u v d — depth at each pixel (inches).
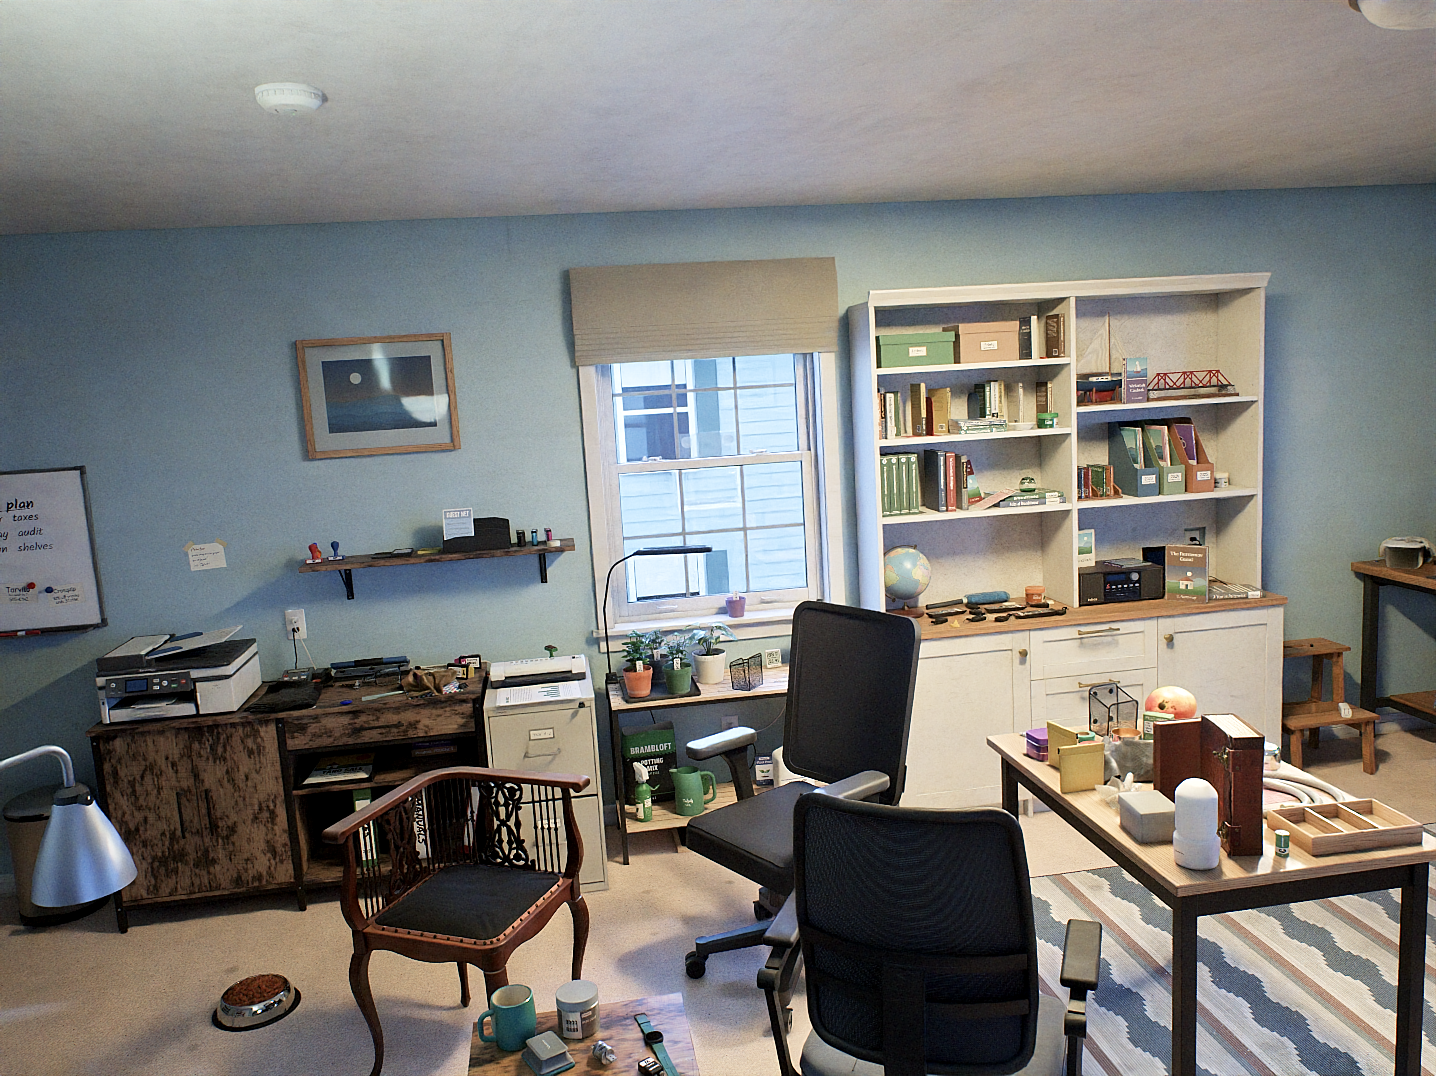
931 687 164.29
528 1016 79.52
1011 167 146.53
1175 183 168.84
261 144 108.55
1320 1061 108.01
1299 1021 114.61
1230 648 171.32
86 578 159.31
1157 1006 118.80
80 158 109.79
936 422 172.70
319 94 90.61
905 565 168.82
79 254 153.87
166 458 159.33
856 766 131.63
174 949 144.59
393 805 115.48
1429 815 162.52
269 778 150.09
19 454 156.16
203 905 156.93
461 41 80.48
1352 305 185.66
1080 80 102.50
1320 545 190.88
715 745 132.37
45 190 124.18
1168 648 169.27
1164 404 169.98
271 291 158.50
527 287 164.05
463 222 161.36
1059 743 109.60
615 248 165.29
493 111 101.18
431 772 122.98
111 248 154.42
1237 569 181.18
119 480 158.73
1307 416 187.14
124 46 77.07
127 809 147.67
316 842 163.20
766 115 109.07
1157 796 95.15
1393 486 191.58
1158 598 175.10
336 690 157.96
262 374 159.84
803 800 76.43
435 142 112.21
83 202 132.52
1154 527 184.33
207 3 69.85
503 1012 78.84
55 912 153.09
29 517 156.95
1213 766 91.54
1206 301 180.31
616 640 172.93
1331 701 186.52
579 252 164.55
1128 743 107.26
